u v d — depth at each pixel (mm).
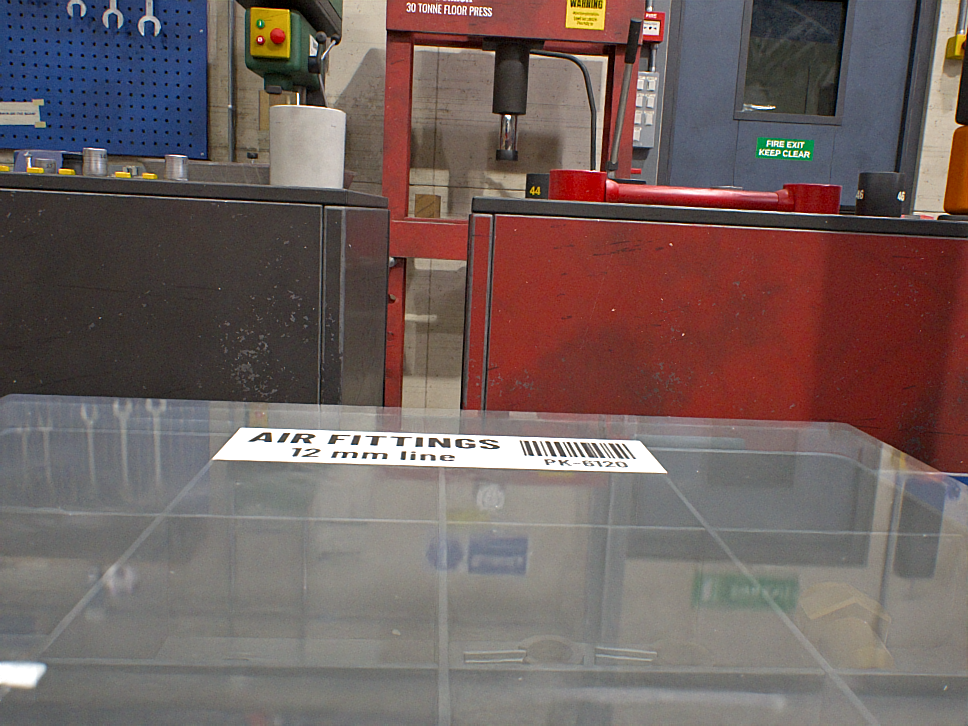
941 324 834
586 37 2412
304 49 2254
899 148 2902
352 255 860
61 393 821
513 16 2397
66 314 808
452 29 2399
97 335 813
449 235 2497
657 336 828
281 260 805
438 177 2828
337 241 804
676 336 828
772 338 831
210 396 826
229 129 2760
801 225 813
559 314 821
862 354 837
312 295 812
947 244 820
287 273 808
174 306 810
